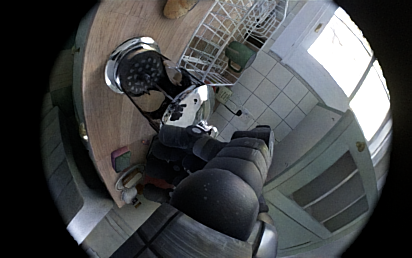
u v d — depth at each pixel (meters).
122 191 0.495
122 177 0.398
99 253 0.476
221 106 0.697
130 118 0.277
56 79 0.261
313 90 0.464
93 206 0.329
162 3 0.112
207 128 0.158
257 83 0.572
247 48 0.342
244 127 0.687
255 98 0.605
